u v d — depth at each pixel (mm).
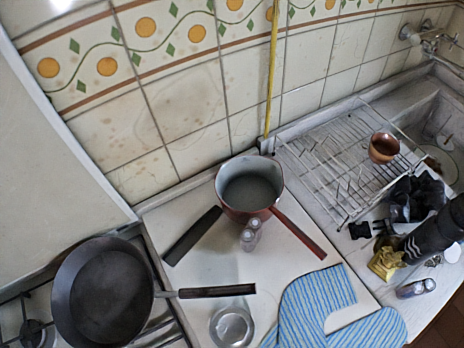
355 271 497
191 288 424
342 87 699
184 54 385
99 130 399
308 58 540
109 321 438
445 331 1026
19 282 506
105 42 304
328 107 716
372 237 539
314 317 434
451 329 1025
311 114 700
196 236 552
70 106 339
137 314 449
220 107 515
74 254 493
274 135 629
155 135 477
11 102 259
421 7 603
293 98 619
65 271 476
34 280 520
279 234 545
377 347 385
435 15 673
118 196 491
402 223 552
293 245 529
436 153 866
